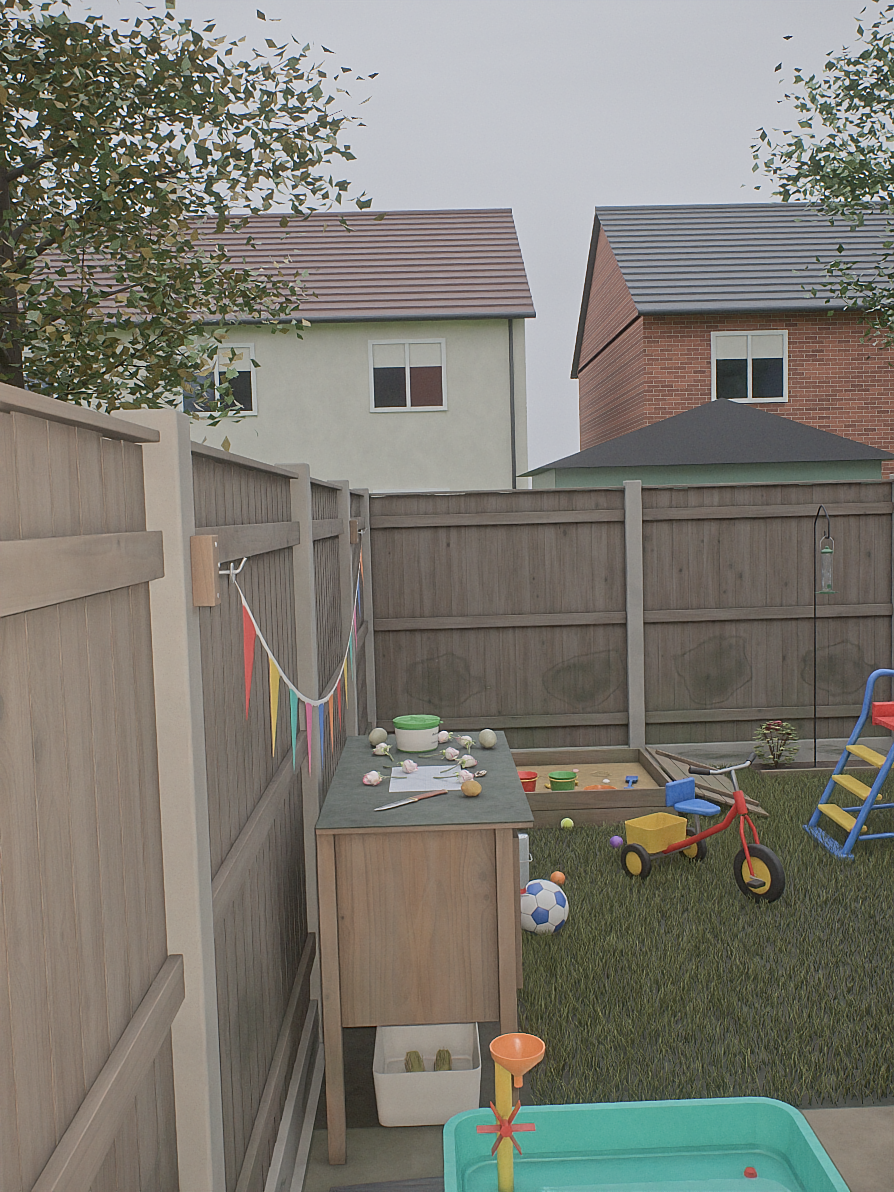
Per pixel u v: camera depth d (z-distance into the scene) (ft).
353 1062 11.164
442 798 9.922
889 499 23.052
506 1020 9.347
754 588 23.115
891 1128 9.719
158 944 5.368
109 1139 4.247
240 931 7.583
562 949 13.681
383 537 22.817
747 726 23.343
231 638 7.554
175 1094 5.614
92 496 4.523
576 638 23.095
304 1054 10.341
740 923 14.576
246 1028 7.709
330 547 15.408
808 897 15.464
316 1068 11.065
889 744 23.382
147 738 5.276
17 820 3.609
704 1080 10.625
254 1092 7.941
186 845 5.516
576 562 22.971
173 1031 5.588
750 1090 10.421
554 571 22.971
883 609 23.152
